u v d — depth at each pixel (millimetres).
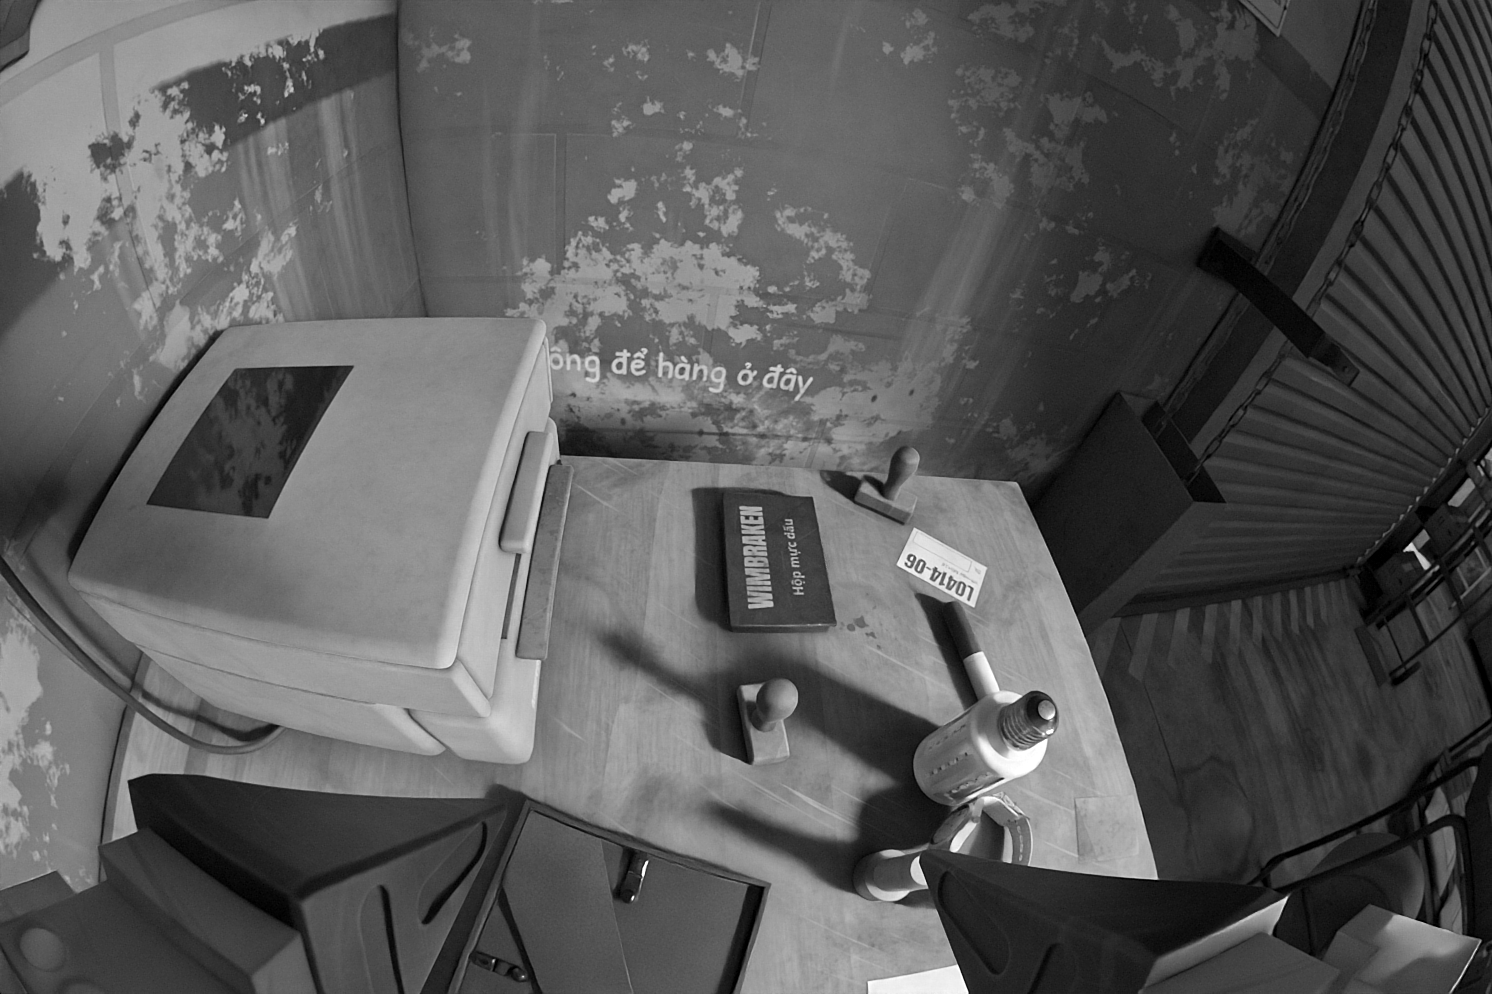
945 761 280
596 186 564
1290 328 506
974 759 255
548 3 392
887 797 296
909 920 244
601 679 318
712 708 319
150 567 134
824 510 442
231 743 218
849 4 424
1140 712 1245
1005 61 467
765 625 349
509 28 404
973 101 508
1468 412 942
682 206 597
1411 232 474
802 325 742
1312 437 946
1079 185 584
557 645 326
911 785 303
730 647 349
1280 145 481
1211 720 1243
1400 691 1393
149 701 173
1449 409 914
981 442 951
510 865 221
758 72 482
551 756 279
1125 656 1370
